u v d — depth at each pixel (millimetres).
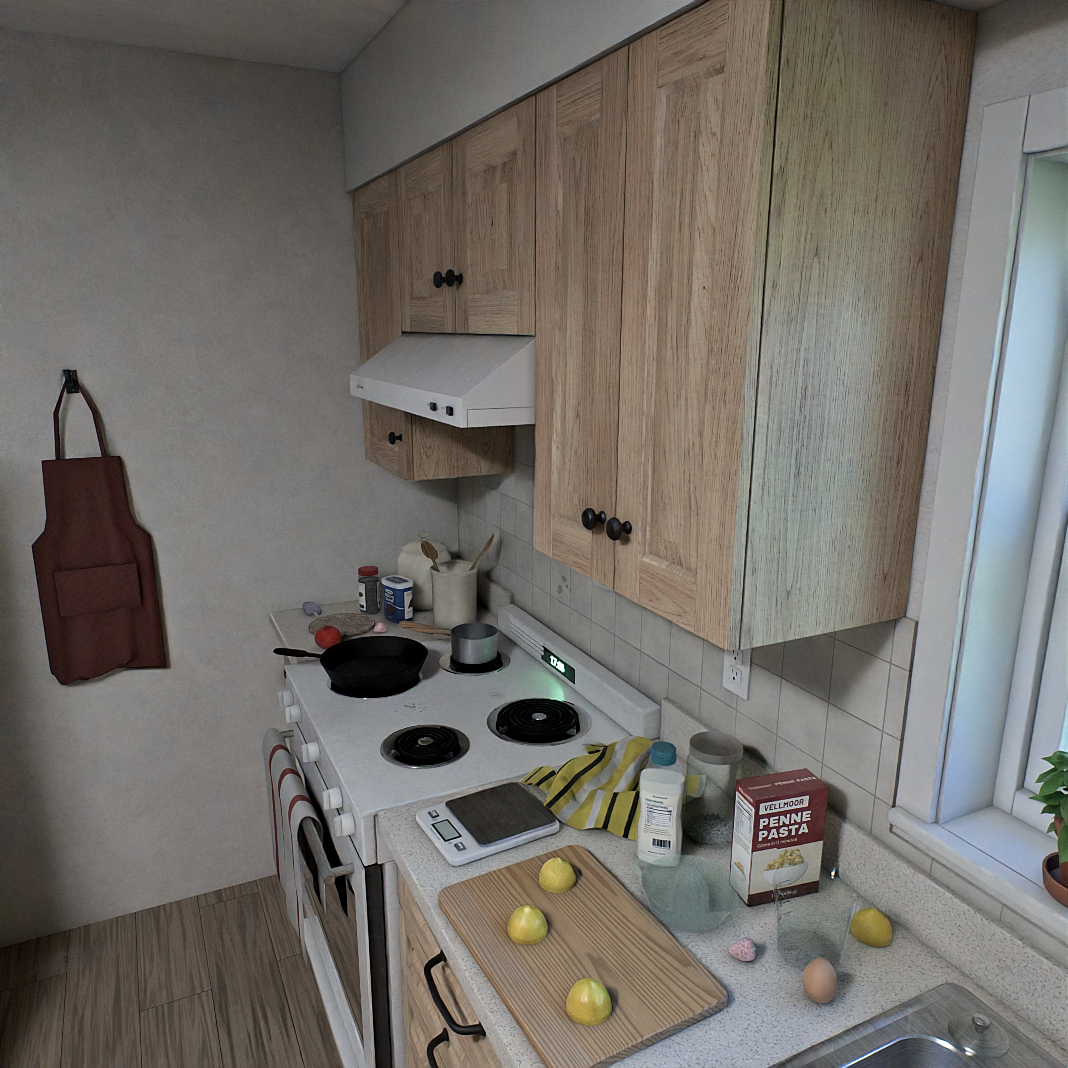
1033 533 1122
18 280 2112
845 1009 1088
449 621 2421
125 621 2353
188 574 2453
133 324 2245
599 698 1911
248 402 2417
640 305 1151
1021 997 1072
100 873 2539
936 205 1041
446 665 2170
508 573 2450
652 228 1108
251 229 2317
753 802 1239
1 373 2141
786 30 892
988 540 1084
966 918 1134
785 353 991
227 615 2529
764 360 980
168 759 2550
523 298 1472
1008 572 1118
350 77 2238
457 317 1761
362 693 2006
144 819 2560
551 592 2206
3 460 2186
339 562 2644
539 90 1343
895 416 1094
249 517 2492
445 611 2416
